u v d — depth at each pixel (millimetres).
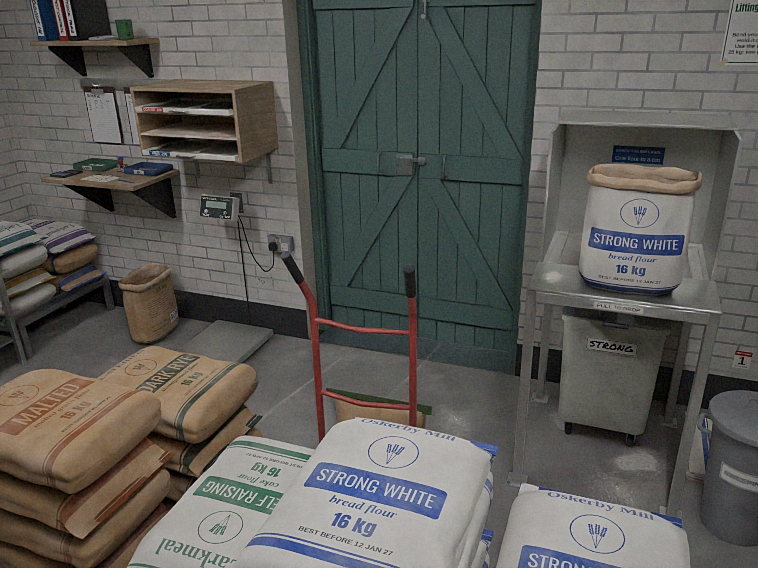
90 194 3864
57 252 3887
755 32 2467
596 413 2803
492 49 3055
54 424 1727
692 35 2548
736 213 2742
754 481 2203
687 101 2645
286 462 1773
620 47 2657
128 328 4081
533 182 3010
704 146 2547
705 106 2628
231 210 3466
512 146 3180
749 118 2587
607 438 2946
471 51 3094
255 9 3180
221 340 3747
